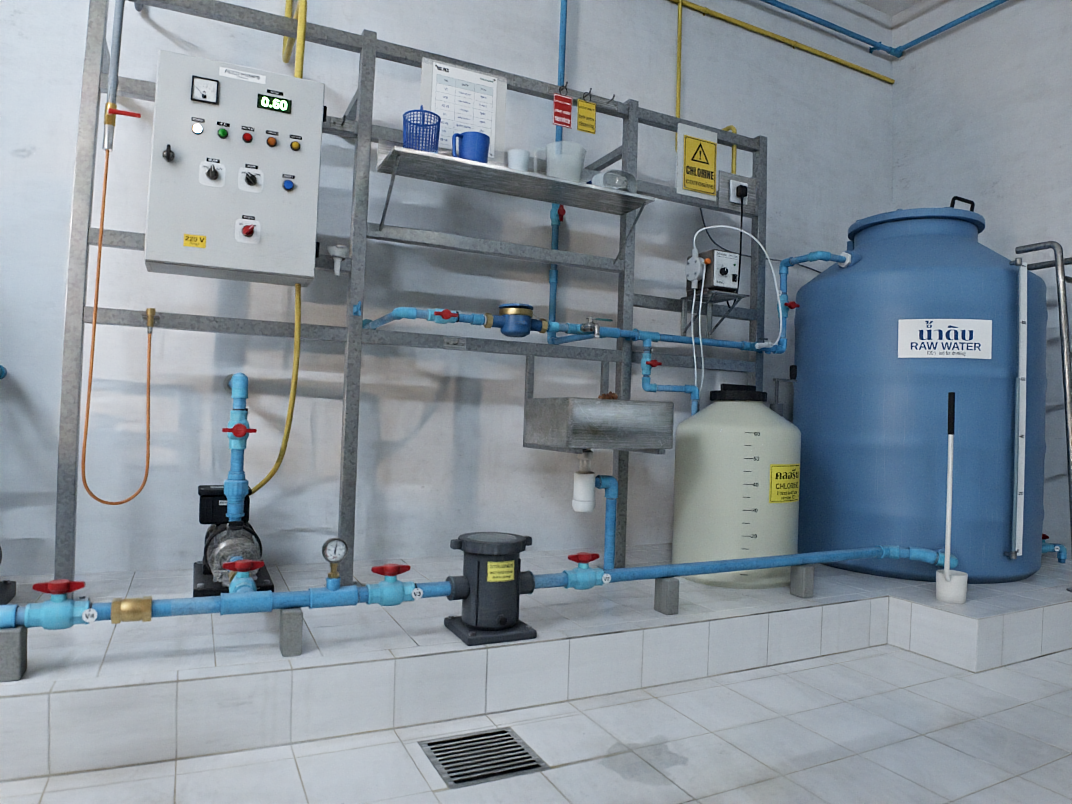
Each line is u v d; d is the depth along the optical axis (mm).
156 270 1764
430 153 1916
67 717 1204
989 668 1911
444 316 2038
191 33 2188
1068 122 2860
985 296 2313
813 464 2637
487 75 2208
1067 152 2863
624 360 2423
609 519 2239
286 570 2219
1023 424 2294
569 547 2779
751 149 2702
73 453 1712
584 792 1235
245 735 1335
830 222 3430
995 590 2231
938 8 3414
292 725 1374
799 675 1854
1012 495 2319
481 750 1382
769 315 3247
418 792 1214
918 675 1864
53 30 2019
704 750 1410
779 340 2676
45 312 2016
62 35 2030
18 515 1982
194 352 2195
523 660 1596
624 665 1715
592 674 1675
